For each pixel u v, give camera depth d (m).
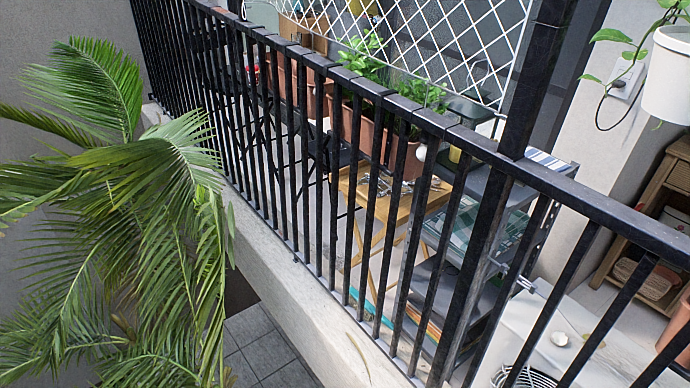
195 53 2.125
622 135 1.413
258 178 2.813
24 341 2.040
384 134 1.159
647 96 0.621
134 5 2.759
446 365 1.242
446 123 0.917
